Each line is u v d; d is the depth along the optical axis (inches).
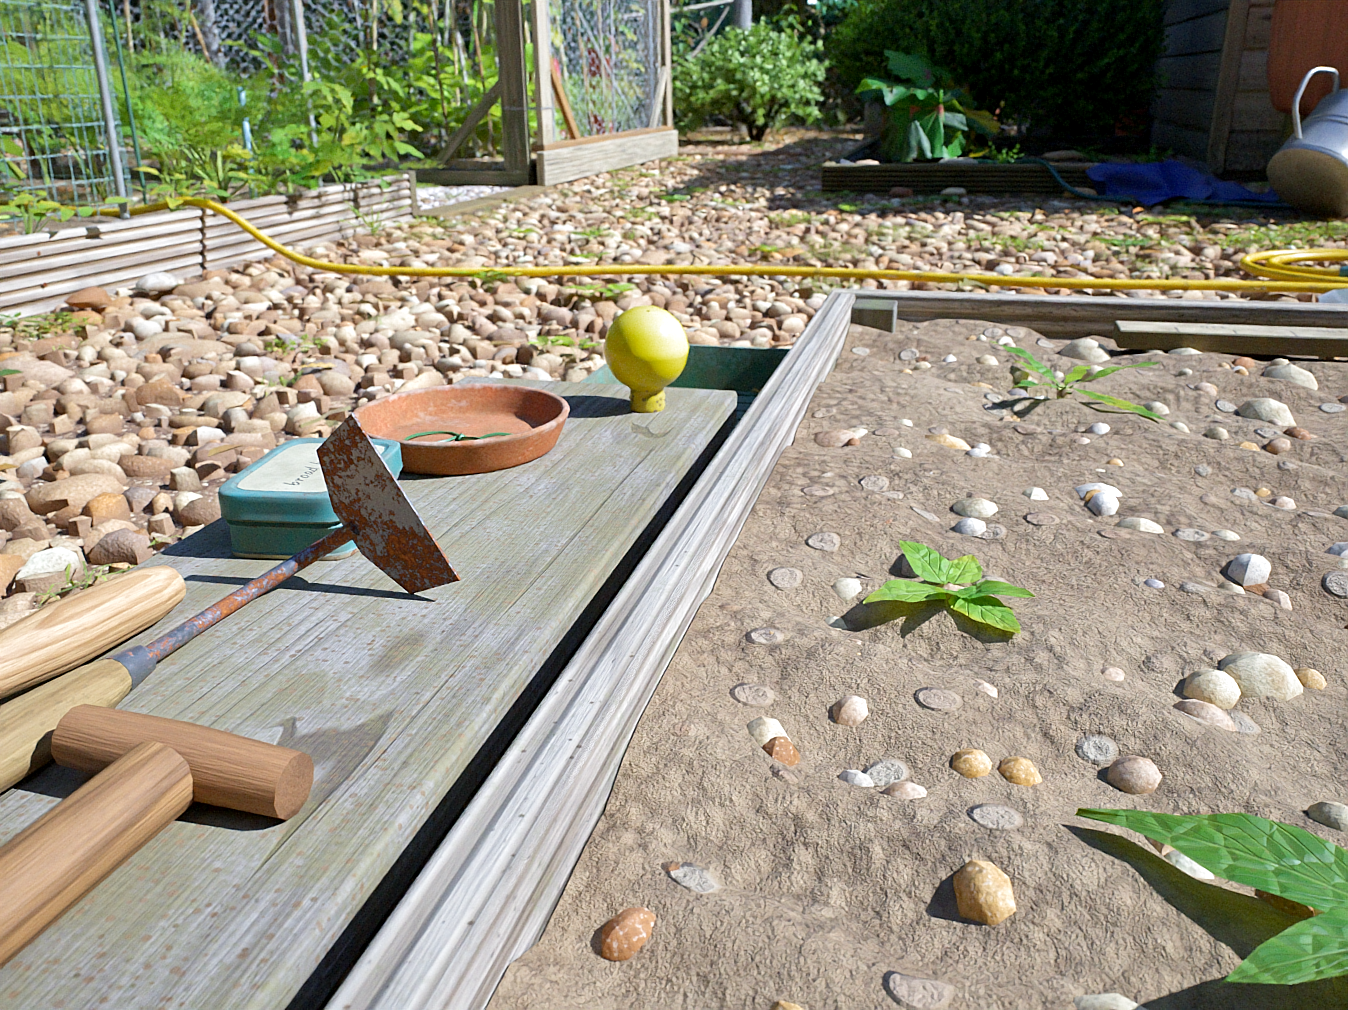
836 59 171.83
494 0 138.16
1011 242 94.85
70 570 32.42
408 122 100.54
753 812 15.63
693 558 20.86
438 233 98.05
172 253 79.25
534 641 18.91
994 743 16.80
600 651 17.48
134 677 17.10
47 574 31.22
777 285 73.52
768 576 22.43
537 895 13.40
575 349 57.78
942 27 148.70
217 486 39.84
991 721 17.33
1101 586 22.03
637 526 24.26
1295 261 78.93
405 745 15.97
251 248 87.87
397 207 110.22
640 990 12.90
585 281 76.59
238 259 86.43
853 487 27.12
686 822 15.56
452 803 15.87
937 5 150.16
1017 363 40.89
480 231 101.56
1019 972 12.94
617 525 23.83
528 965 12.76
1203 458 29.36
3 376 52.28
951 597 21.29
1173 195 120.43
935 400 34.41
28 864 12.14
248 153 93.05
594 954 13.53
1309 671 19.48
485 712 16.87
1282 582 22.63
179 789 13.98
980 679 18.58
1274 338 40.34
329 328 62.61
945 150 132.60
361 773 15.34
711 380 47.65
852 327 44.88
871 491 26.84
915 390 35.54
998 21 144.83
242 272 84.41
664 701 17.84
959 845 14.52
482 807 13.74
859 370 39.96
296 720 16.64
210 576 21.57
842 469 28.39
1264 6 134.62
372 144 99.68
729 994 12.38
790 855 15.09
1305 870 13.50
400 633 19.24
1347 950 11.47
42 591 31.02
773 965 12.51
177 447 44.21
